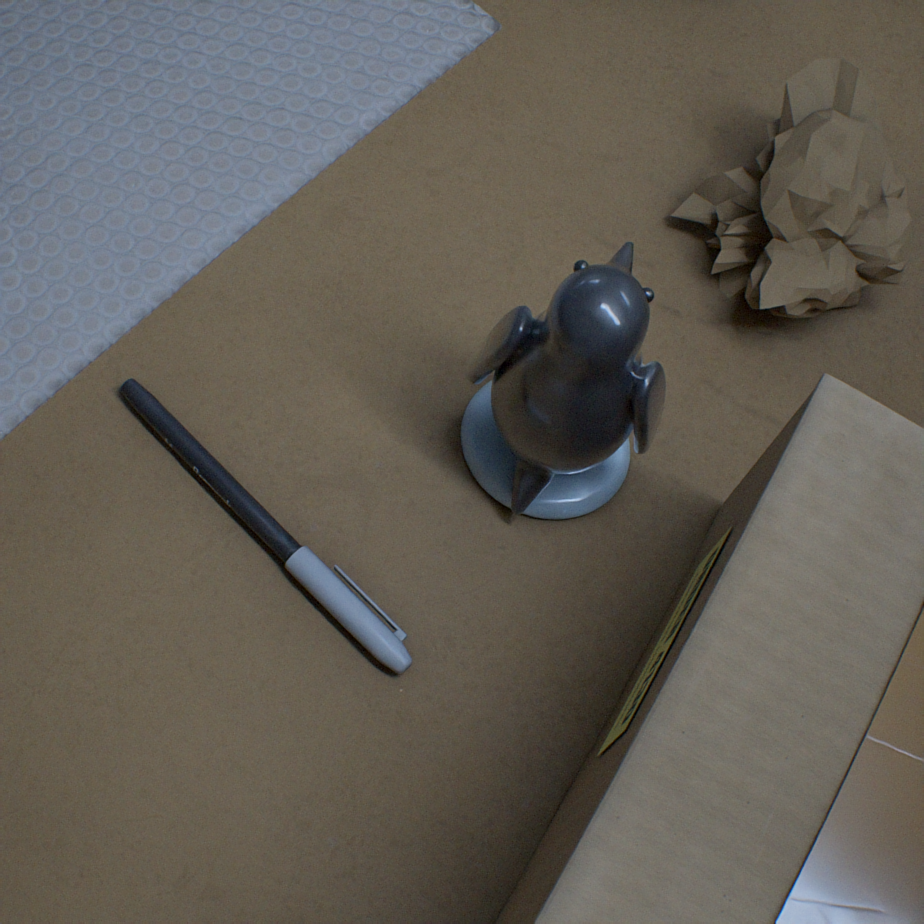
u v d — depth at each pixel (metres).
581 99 0.598
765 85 0.611
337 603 0.498
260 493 0.521
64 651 0.493
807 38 0.623
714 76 0.610
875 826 0.377
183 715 0.490
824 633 0.397
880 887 0.371
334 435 0.532
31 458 0.517
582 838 0.371
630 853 0.370
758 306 0.545
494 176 0.580
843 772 0.383
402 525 0.522
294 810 0.482
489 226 0.571
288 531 0.517
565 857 0.382
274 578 0.510
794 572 0.403
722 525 0.486
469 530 0.524
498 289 0.561
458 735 0.497
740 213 0.559
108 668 0.493
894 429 0.422
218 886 0.470
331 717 0.495
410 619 0.510
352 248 0.561
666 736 0.382
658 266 0.572
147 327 0.541
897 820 0.378
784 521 0.408
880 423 0.423
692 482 0.540
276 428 0.531
